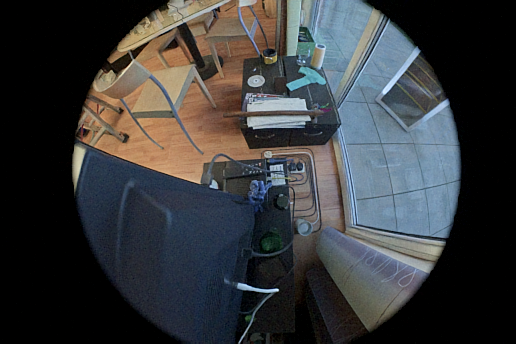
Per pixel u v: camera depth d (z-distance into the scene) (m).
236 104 1.225
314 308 0.540
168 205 0.090
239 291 0.302
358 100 1.180
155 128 1.227
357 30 1.598
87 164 0.050
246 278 0.456
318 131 0.856
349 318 0.325
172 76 0.770
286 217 0.529
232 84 1.300
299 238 0.907
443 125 1.072
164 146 1.160
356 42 1.476
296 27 0.881
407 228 0.848
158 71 0.800
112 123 1.337
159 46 0.944
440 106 0.626
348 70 0.696
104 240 0.058
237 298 0.283
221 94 1.272
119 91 0.447
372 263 0.340
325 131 0.856
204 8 0.573
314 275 0.739
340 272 0.445
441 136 1.035
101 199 0.059
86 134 1.316
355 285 0.328
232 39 0.920
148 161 1.132
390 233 0.489
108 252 0.059
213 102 1.167
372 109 1.148
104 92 0.415
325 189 0.984
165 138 1.182
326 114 0.788
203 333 0.095
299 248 0.889
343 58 1.360
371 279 0.291
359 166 1.013
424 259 0.273
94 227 0.052
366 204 0.934
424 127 1.075
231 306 0.224
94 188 0.055
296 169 1.003
